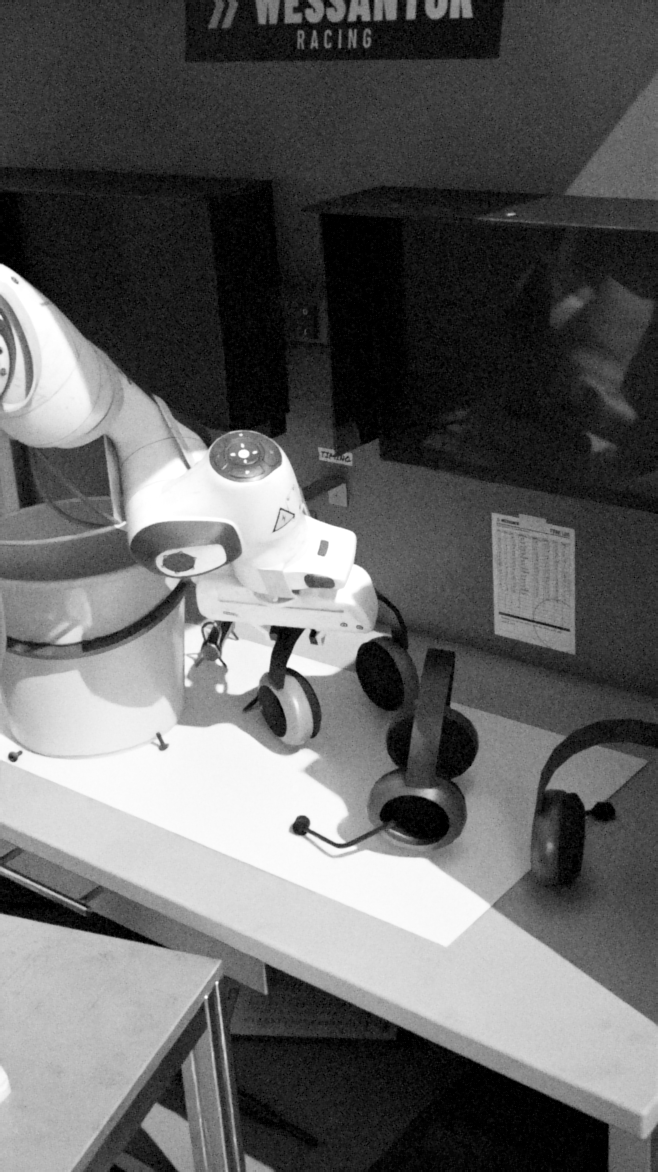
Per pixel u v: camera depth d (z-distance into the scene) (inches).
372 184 72.14
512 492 73.15
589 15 62.20
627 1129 47.61
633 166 63.26
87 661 67.32
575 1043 50.10
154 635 68.65
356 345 70.90
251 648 79.87
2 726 73.61
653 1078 48.34
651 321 61.85
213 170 78.29
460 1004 52.31
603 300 62.93
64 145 84.76
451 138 68.46
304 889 59.31
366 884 59.23
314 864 60.76
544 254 63.97
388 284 69.80
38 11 82.43
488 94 66.47
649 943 54.72
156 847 62.82
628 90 62.24
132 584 66.64
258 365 76.13
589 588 72.19
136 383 58.36
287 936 56.57
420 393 70.81
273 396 77.52
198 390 80.31
